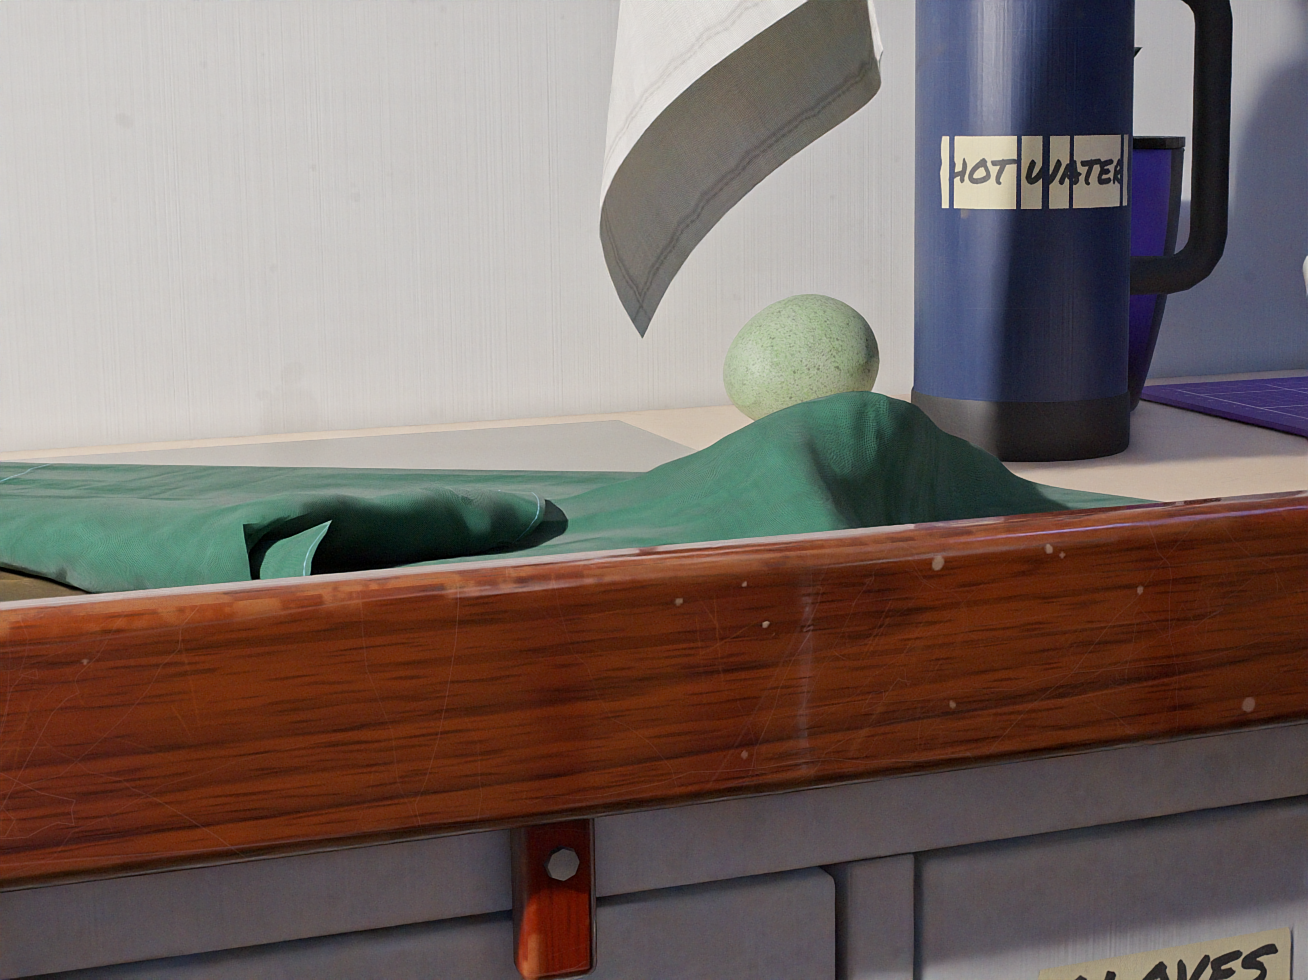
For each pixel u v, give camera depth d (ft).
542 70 3.255
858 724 1.802
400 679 1.658
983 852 1.966
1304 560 1.932
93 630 1.574
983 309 2.839
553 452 2.948
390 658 1.653
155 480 2.720
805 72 2.359
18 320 3.050
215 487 2.663
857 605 1.784
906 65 3.459
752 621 1.753
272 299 3.169
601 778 1.729
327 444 3.047
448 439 3.077
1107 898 2.012
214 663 1.607
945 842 1.941
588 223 3.317
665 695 1.737
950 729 1.833
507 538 2.160
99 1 3.020
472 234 3.258
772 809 1.876
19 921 1.665
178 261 3.114
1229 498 1.934
